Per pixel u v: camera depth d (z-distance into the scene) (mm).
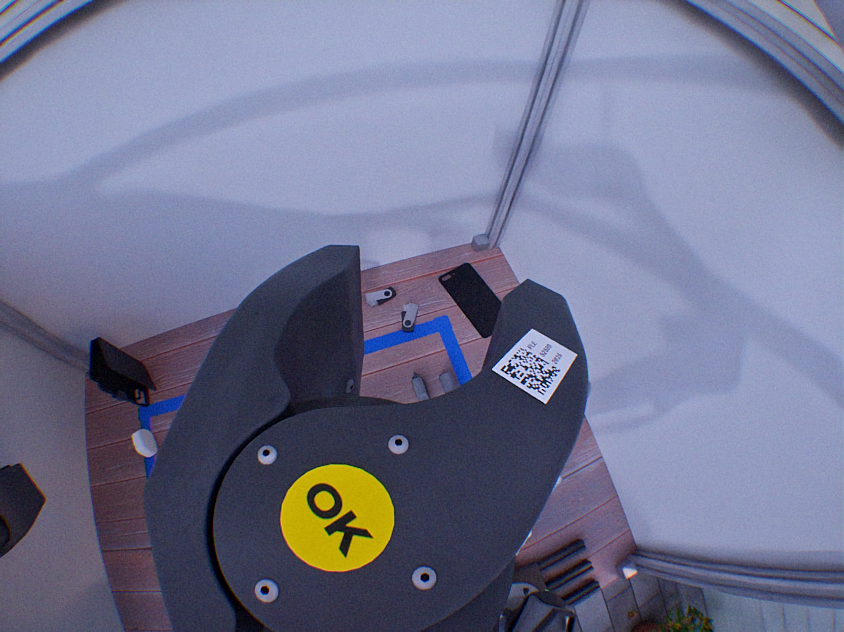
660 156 294
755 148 184
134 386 516
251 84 293
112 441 495
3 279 284
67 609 231
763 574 198
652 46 235
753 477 244
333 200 503
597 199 418
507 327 85
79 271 375
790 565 169
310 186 461
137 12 163
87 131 230
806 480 174
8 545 147
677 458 370
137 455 493
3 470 188
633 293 405
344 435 57
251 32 241
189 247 459
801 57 95
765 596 175
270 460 51
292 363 83
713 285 279
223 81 275
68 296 398
